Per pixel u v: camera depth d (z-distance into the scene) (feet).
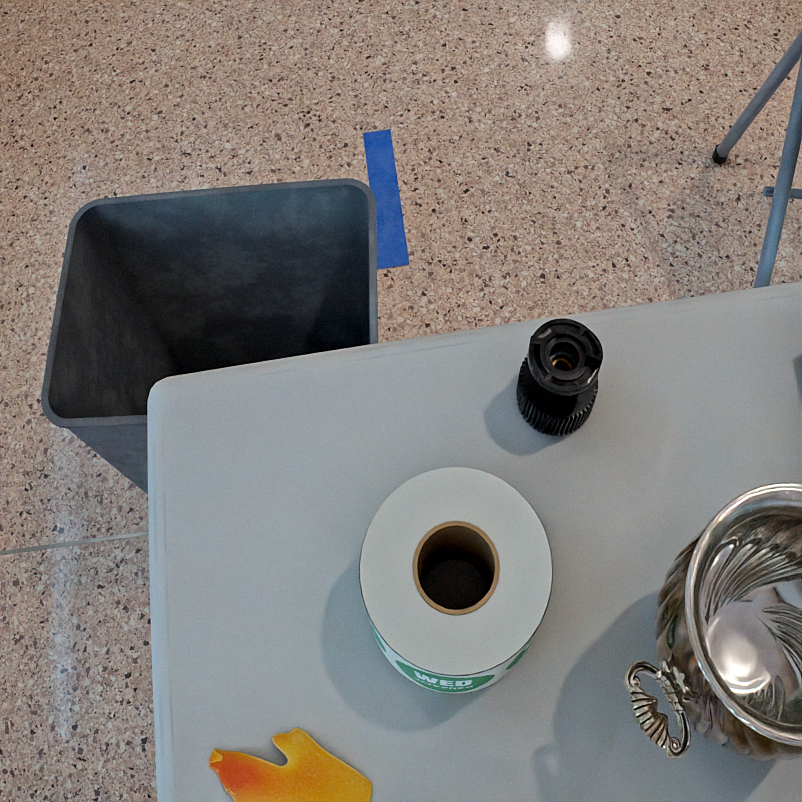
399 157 4.794
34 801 3.522
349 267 3.585
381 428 1.488
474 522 1.243
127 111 5.061
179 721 1.307
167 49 5.256
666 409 1.475
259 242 3.435
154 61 5.220
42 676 3.741
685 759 1.246
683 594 1.102
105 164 4.903
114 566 3.936
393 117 4.916
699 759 1.244
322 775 1.249
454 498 1.259
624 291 4.382
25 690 3.718
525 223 4.576
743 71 4.963
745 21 5.135
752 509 1.086
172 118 5.013
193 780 1.271
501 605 1.194
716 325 1.536
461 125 4.868
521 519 1.241
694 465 1.432
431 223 4.603
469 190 4.679
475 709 1.295
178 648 1.354
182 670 1.339
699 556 1.055
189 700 1.320
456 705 1.299
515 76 5.004
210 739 1.295
